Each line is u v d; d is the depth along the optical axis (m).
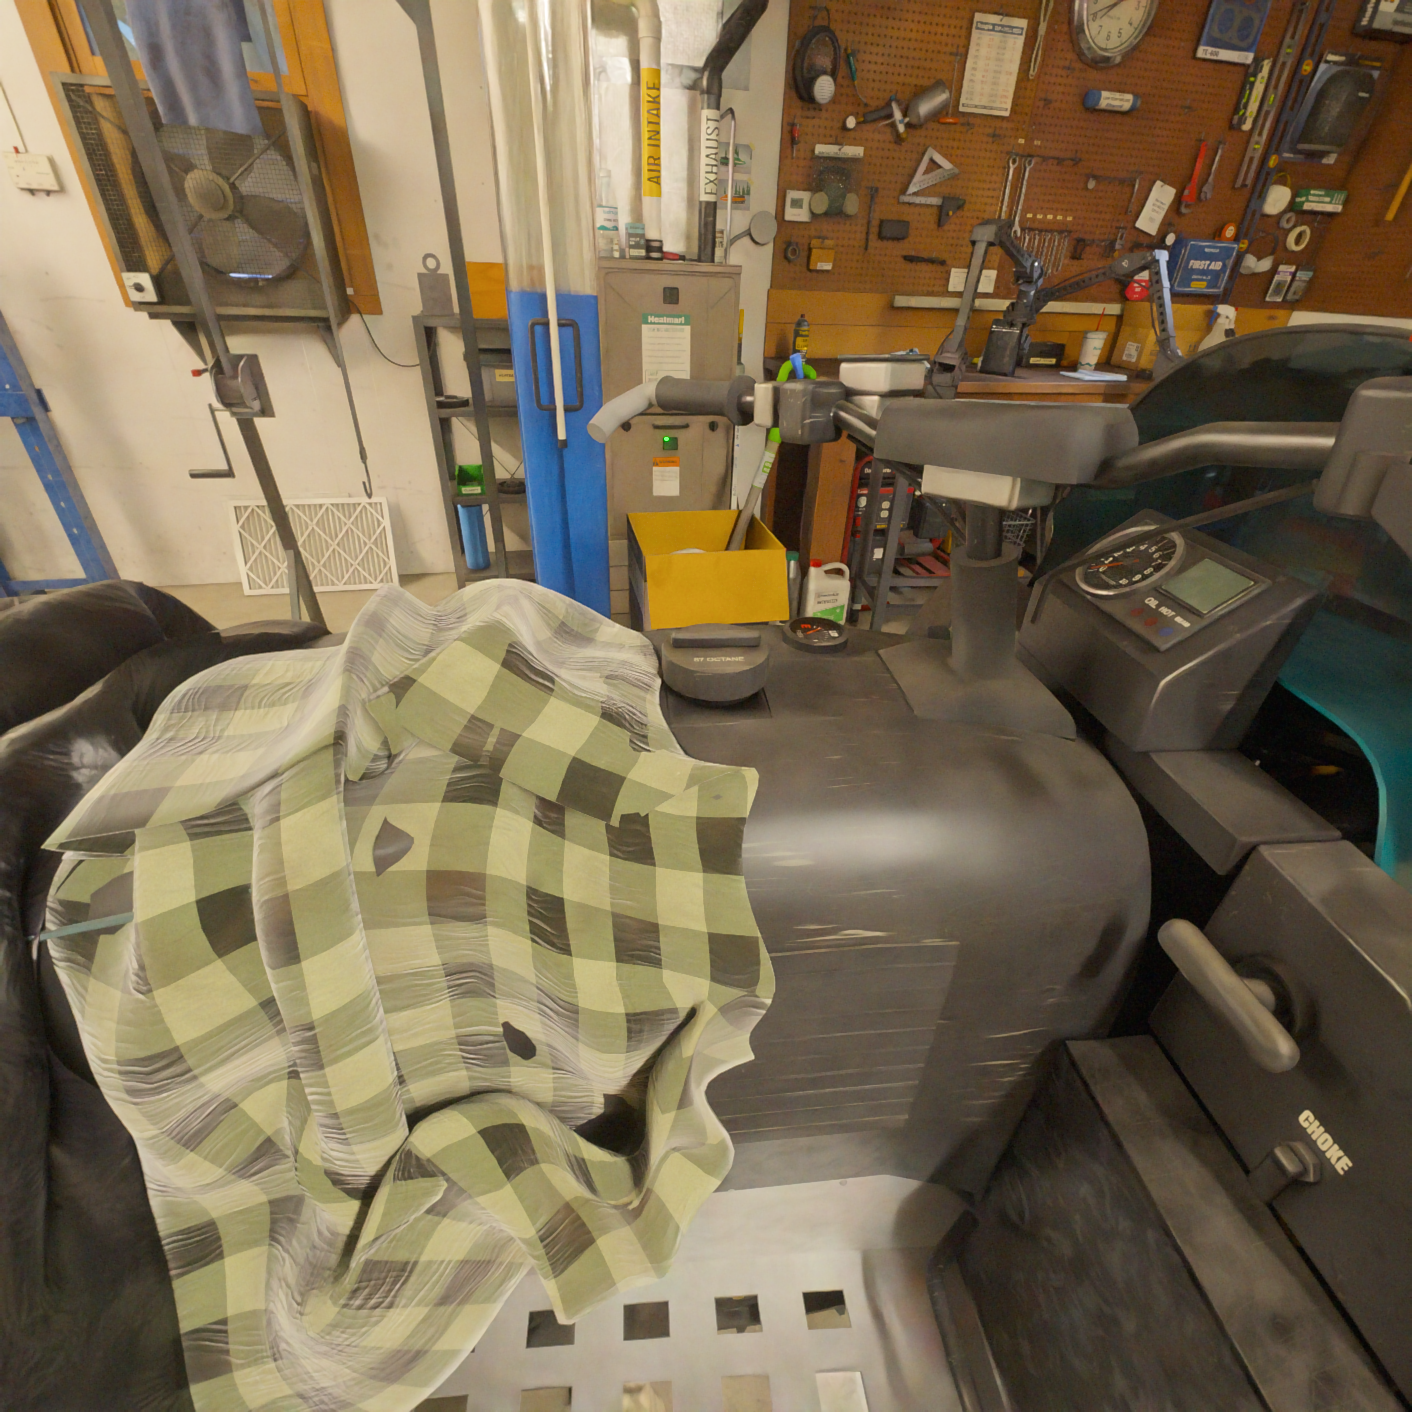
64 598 0.560
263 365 2.697
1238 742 0.554
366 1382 0.501
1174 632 0.528
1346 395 2.184
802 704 0.558
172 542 2.950
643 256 2.162
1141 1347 0.483
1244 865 0.480
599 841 0.451
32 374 2.551
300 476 2.929
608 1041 0.463
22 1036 0.387
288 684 0.546
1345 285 3.299
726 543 2.210
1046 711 0.570
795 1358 0.673
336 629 2.746
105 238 2.390
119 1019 0.387
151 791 0.422
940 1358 0.692
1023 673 0.602
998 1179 0.676
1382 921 0.420
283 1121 0.480
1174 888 0.724
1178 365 0.635
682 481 2.531
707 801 0.478
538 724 0.468
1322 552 2.463
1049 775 0.533
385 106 2.390
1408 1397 0.384
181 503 2.881
